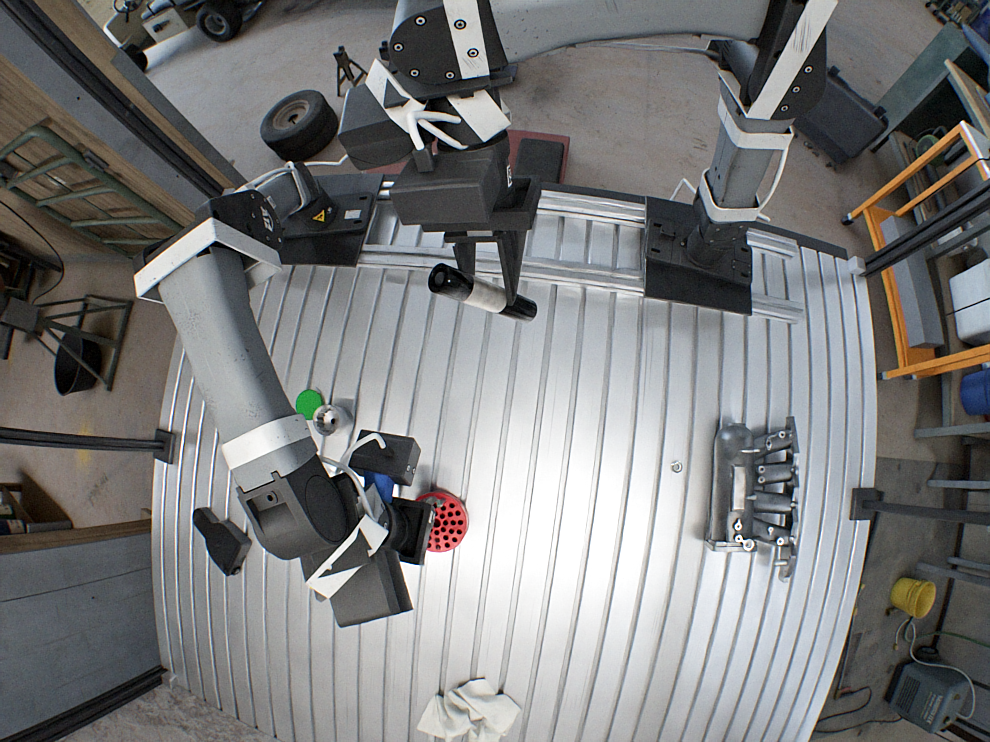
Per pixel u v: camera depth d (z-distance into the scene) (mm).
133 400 1487
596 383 569
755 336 578
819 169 1670
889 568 1258
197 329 211
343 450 556
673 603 504
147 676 411
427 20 165
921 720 760
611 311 601
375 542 288
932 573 1224
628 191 1626
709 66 1819
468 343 583
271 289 609
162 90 2017
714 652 483
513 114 1725
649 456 547
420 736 461
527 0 156
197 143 779
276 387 251
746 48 194
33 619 314
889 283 1321
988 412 1000
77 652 413
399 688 481
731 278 548
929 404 1408
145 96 540
